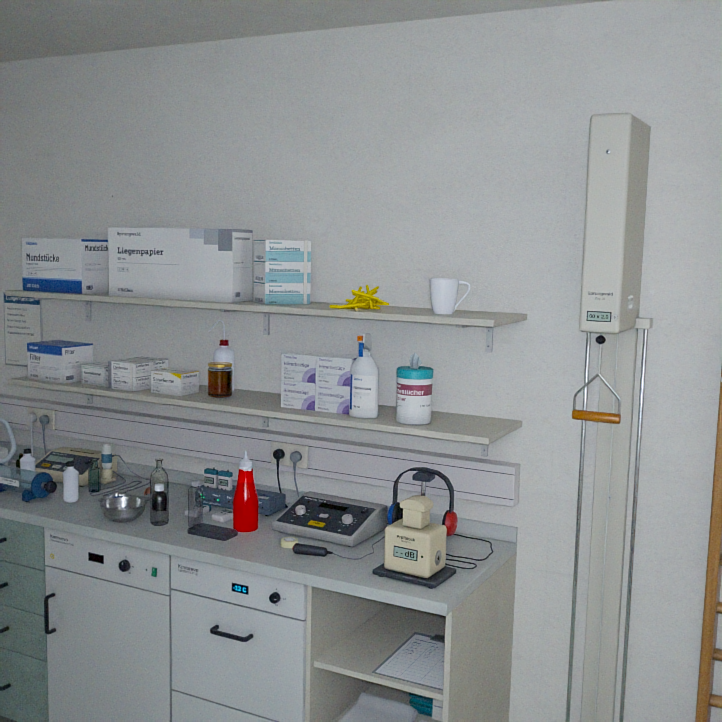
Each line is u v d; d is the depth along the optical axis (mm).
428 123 2950
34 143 3756
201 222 3407
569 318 2804
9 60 3753
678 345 2663
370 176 3065
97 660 3086
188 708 2920
